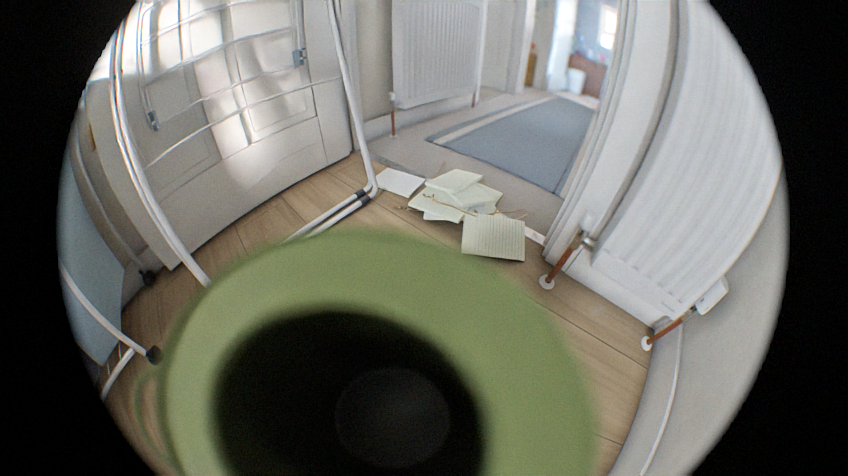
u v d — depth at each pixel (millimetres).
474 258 133
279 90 511
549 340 100
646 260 256
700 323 191
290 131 612
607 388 279
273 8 331
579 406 72
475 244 516
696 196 154
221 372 80
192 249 477
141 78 144
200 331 89
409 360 303
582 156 965
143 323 278
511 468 56
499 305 117
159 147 289
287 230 571
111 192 202
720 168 106
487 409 82
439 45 849
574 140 1129
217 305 104
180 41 187
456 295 122
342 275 129
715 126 90
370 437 250
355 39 626
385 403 294
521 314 112
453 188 601
